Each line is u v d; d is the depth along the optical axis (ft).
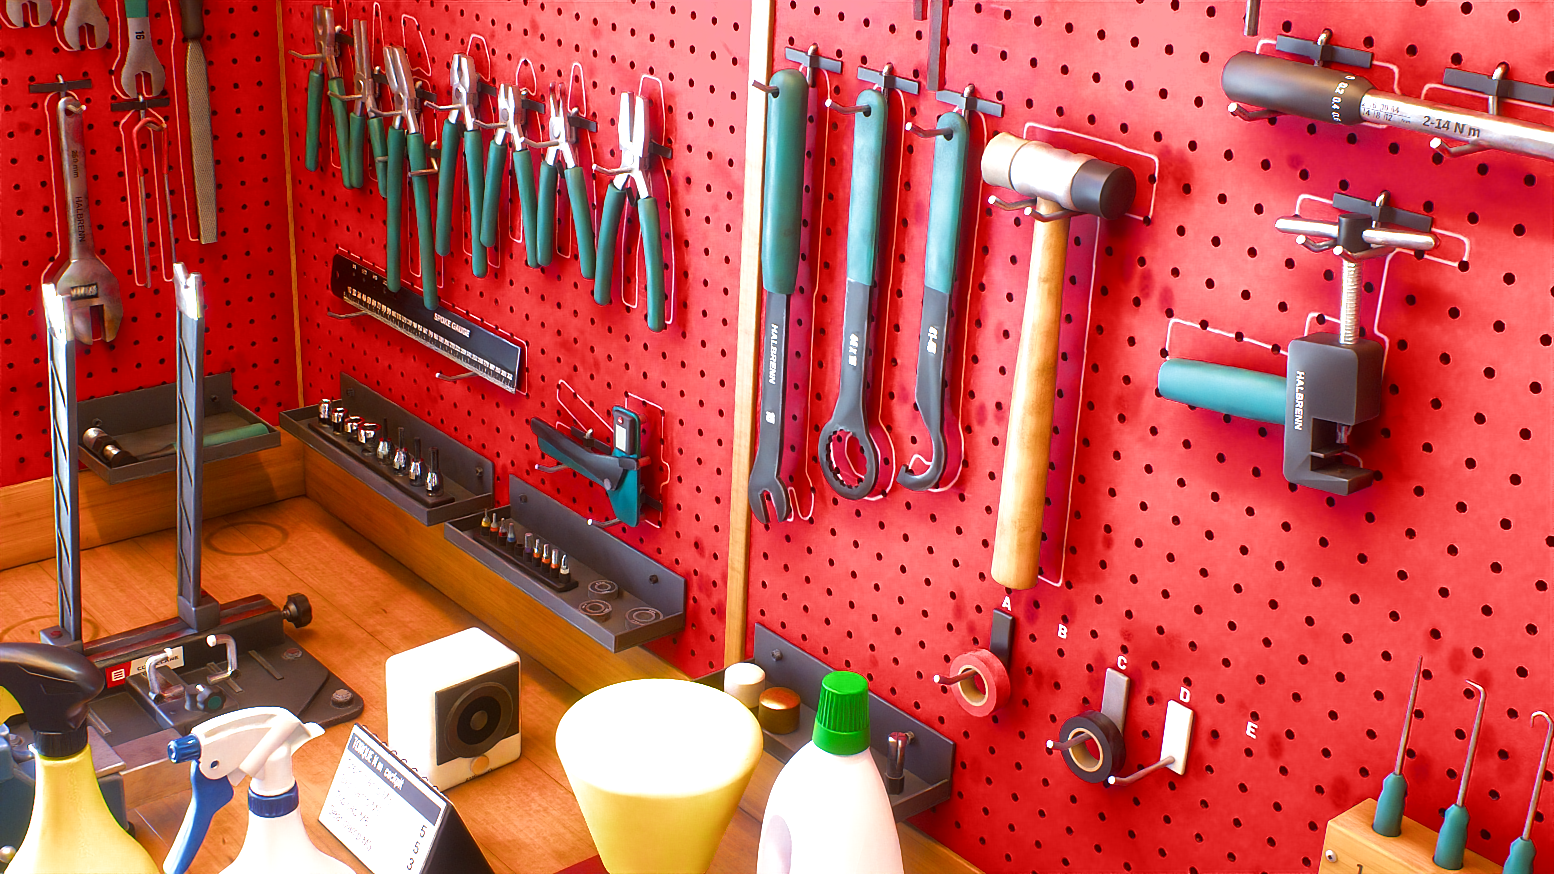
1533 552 3.173
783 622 4.868
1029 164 3.681
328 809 4.982
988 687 4.164
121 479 6.047
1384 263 3.271
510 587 5.900
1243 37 3.393
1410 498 3.333
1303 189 3.364
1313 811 3.652
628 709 4.467
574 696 5.688
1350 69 3.241
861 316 4.278
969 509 4.217
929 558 4.357
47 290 4.899
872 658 4.600
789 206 4.331
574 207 5.045
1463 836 3.311
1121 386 3.793
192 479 5.365
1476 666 3.305
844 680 3.944
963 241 4.049
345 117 5.986
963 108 3.931
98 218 6.109
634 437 5.067
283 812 3.955
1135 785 4.005
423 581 6.350
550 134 5.080
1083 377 3.867
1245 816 3.788
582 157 5.099
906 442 4.332
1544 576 3.167
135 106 6.064
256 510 6.806
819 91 4.302
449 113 5.459
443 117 5.619
